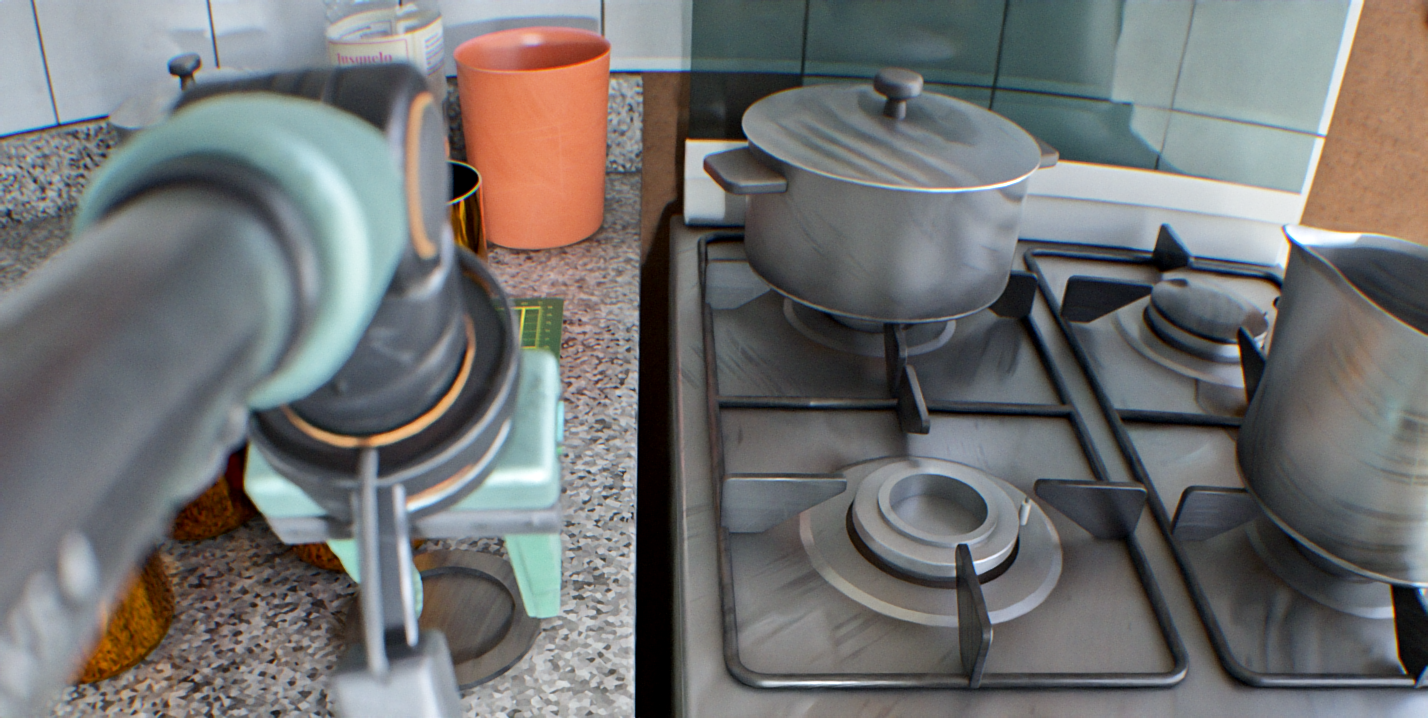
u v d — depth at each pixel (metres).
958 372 0.728
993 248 0.668
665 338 1.010
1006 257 0.689
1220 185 0.819
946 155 0.632
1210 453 0.685
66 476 0.088
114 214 0.129
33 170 0.804
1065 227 0.860
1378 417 0.501
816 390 0.706
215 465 0.165
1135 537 0.614
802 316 0.762
